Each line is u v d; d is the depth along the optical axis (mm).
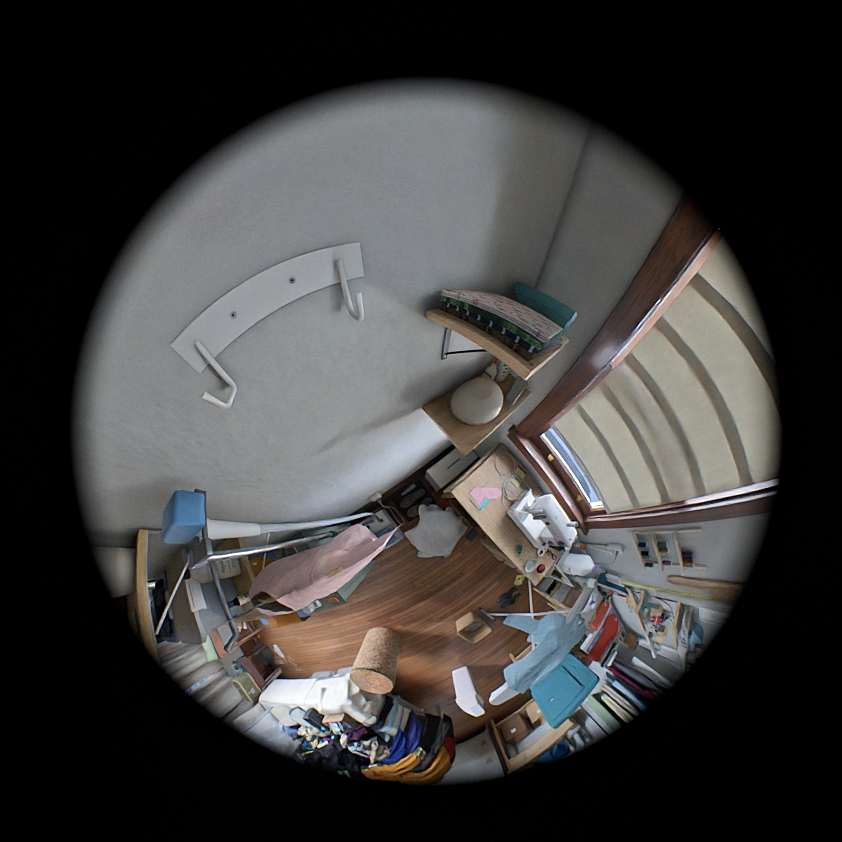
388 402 376
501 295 249
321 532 745
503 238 107
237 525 100
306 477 349
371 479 741
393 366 292
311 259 56
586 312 196
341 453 397
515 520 678
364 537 498
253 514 232
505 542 645
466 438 451
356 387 270
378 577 989
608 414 295
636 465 197
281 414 180
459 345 364
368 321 179
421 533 903
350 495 724
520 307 191
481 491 799
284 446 224
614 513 306
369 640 408
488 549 1083
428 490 1480
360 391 285
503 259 159
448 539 888
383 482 936
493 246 125
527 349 146
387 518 1176
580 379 346
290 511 399
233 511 155
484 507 759
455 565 1101
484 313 160
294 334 117
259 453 177
